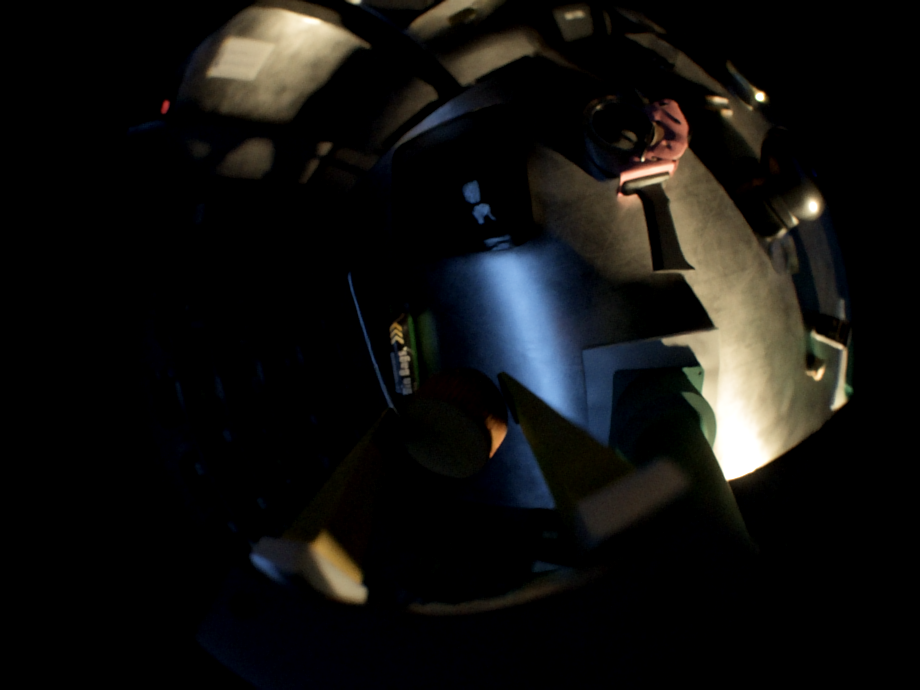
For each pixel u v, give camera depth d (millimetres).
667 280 203
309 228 1966
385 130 1123
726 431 171
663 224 161
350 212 455
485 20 357
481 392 124
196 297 1236
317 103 672
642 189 163
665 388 172
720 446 176
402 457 2078
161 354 868
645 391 194
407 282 406
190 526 613
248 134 897
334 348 2086
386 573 1817
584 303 267
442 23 365
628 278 230
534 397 93
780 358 103
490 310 337
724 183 113
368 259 449
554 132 221
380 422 120
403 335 382
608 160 176
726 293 156
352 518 64
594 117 158
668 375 193
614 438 218
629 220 211
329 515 55
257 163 1278
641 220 203
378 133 1128
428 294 388
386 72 650
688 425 134
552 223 264
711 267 163
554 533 893
